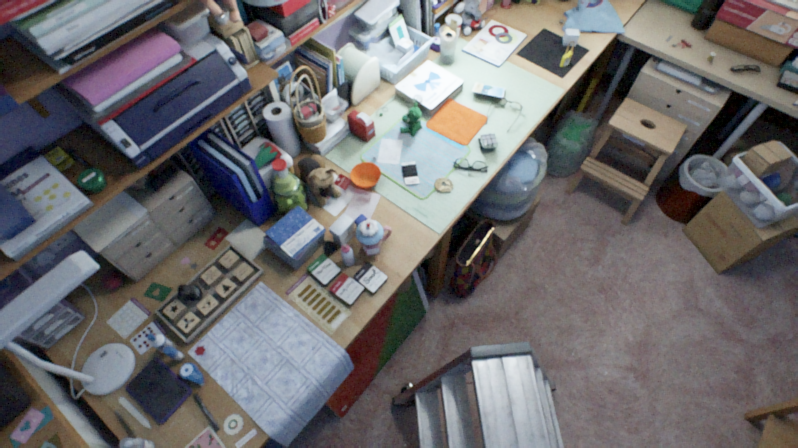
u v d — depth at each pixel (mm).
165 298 1595
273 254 1688
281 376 1461
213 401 1422
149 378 1441
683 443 2051
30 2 924
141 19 1127
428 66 2149
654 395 2157
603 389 2169
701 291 2431
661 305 2388
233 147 1559
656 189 2772
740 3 2153
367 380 2140
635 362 2235
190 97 1313
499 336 2297
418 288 2190
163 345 1438
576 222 2647
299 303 1589
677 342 2288
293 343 1516
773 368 2225
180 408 1411
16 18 921
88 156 1319
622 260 2522
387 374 2198
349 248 1587
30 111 1258
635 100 2516
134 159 1254
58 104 1305
